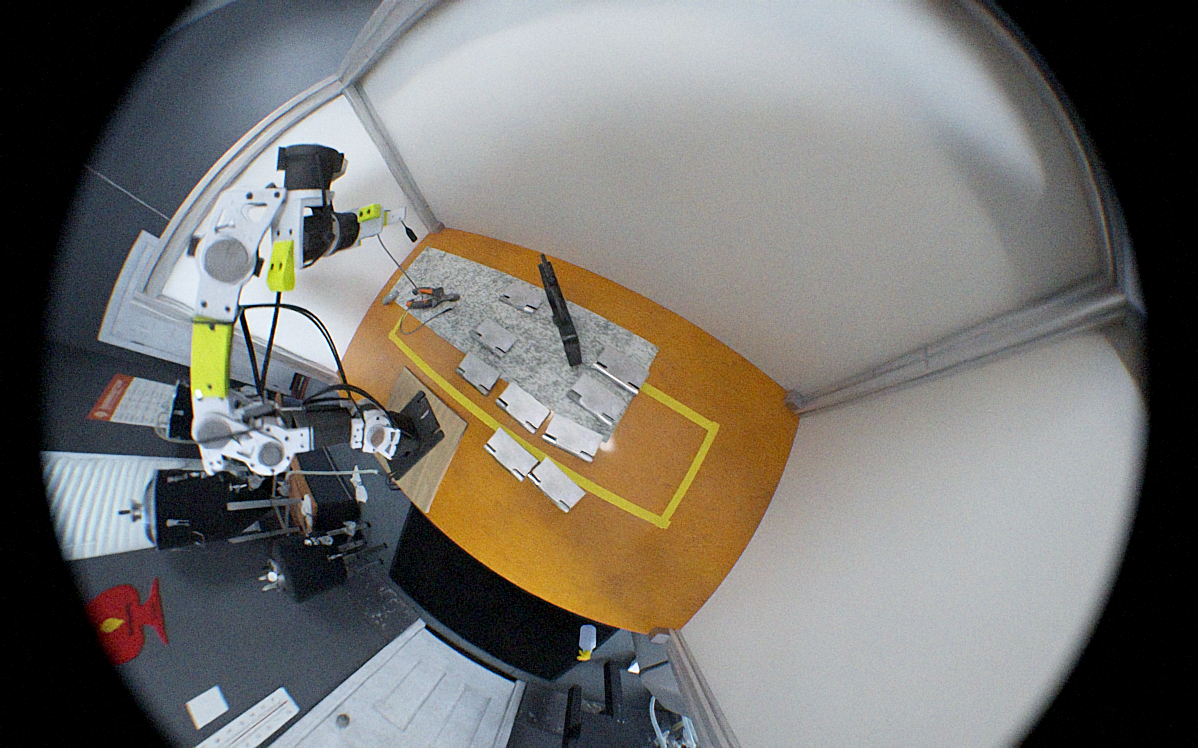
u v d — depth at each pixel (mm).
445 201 483
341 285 404
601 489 453
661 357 513
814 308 261
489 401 492
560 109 169
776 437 469
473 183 384
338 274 372
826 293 220
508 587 968
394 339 533
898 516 91
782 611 179
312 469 771
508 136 235
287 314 240
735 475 452
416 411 462
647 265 445
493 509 440
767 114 75
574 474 460
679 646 277
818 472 322
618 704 408
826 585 142
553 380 499
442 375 506
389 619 600
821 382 371
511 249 589
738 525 424
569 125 197
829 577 148
